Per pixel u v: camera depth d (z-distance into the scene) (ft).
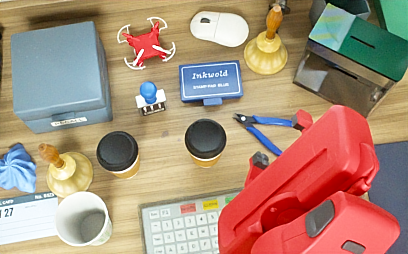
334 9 2.532
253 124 2.899
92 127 2.911
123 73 3.029
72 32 2.747
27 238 2.687
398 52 2.440
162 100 2.780
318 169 1.435
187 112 2.933
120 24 3.150
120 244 2.675
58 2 2.993
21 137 2.898
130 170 2.577
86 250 2.667
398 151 2.815
